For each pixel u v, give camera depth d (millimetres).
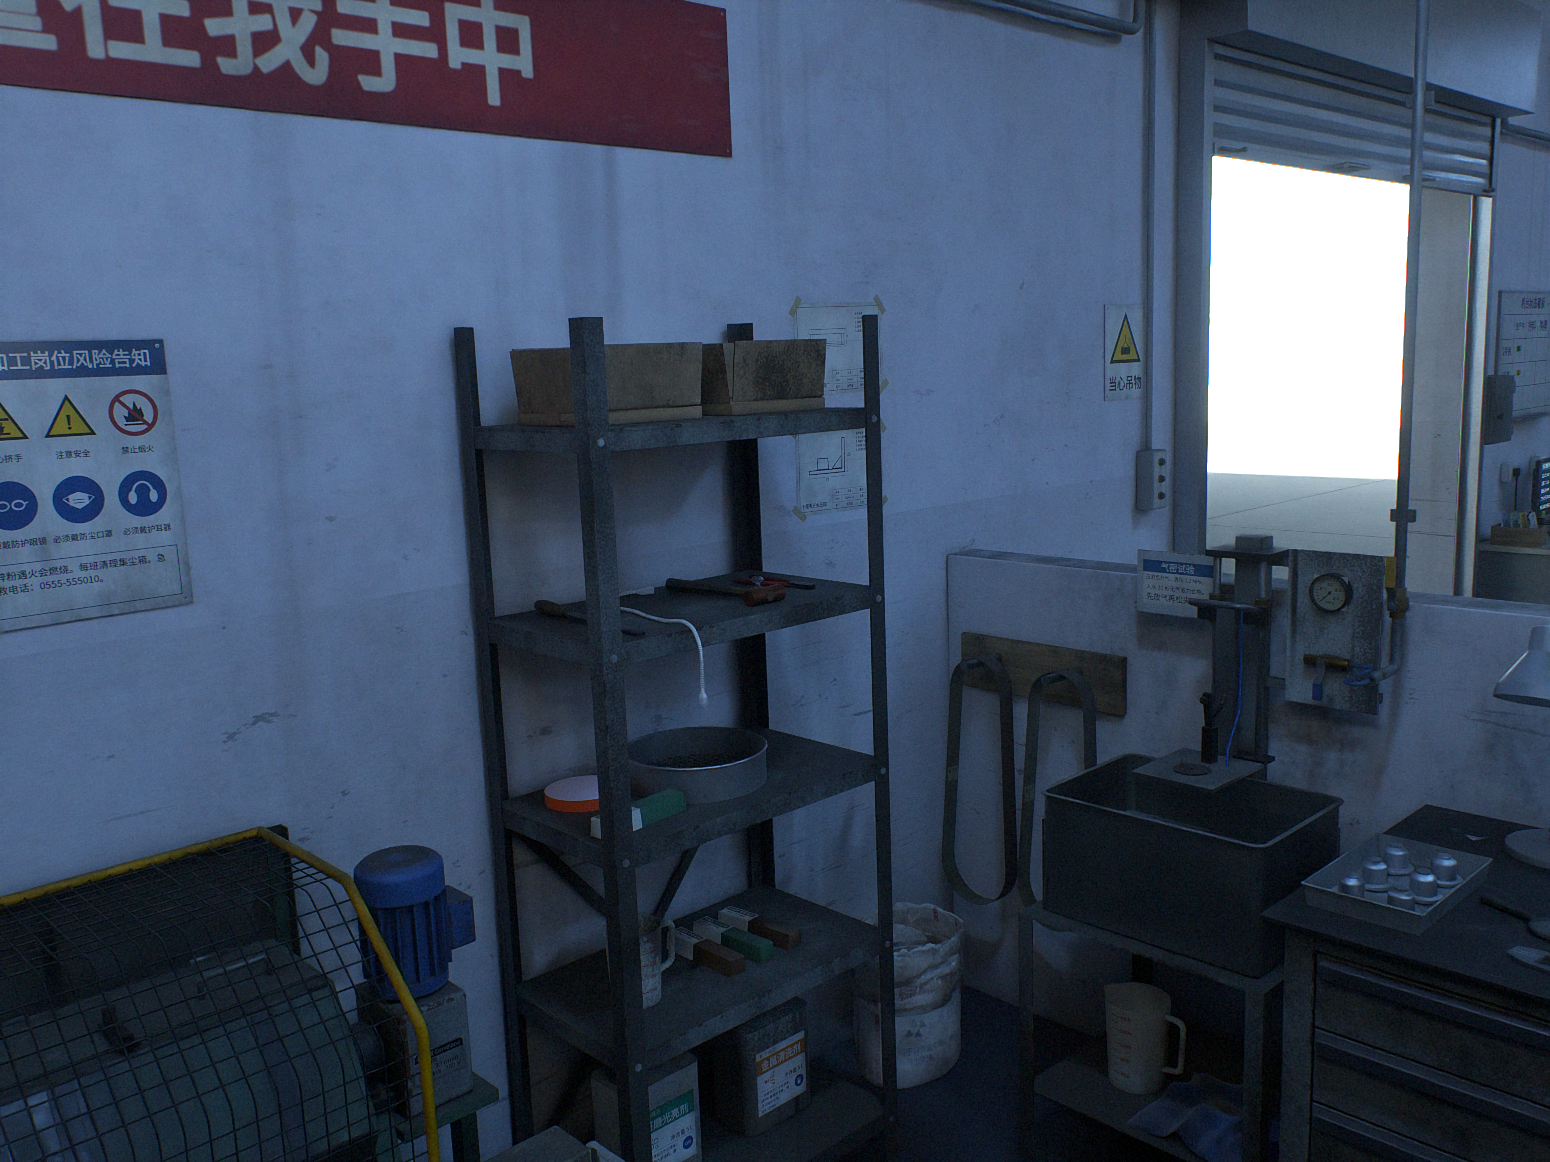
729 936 2716
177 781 2140
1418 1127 2038
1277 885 2442
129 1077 1728
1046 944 3396
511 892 2582
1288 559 2708
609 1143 2556
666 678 2833
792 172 2947
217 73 2075
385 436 2333
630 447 2190
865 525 3225
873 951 2749
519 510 2539
